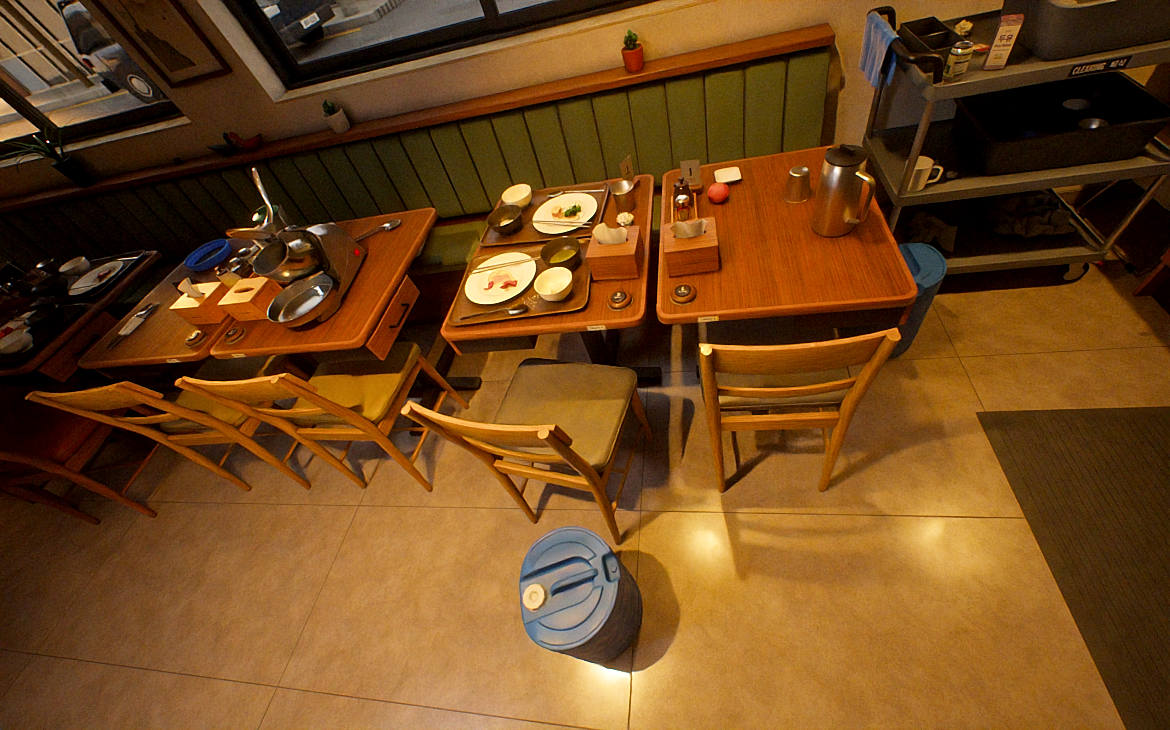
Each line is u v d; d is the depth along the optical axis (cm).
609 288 119.5
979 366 159.8
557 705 124.3
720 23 157.4
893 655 115.5
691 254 111.0
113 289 187.4
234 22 179.5
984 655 111.7
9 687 163.3
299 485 193.0
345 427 208.7
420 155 194.8
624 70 167.3
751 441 160.7
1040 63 121.8
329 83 193.6
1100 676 105.1
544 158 189.1
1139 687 102.2
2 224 253.1
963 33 138.6
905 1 148.0
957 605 119.1
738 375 125.5
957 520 131.4
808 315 106.4
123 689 153.6
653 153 182.1
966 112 150.7
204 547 183.4
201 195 223.0
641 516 152.4
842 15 152.5
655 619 132.2
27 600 186.0
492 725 124.6
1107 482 128.8
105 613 174.0
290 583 165.0
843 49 160.2
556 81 175.8
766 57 157.8
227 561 176.8
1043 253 165.9
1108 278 170.8
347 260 146.9
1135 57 112.7
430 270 201.0
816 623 123.2
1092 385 147.2
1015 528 127.0
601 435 123.2
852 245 109.9
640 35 162.5
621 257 114.6
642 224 134.5
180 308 147.3
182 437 167.0
